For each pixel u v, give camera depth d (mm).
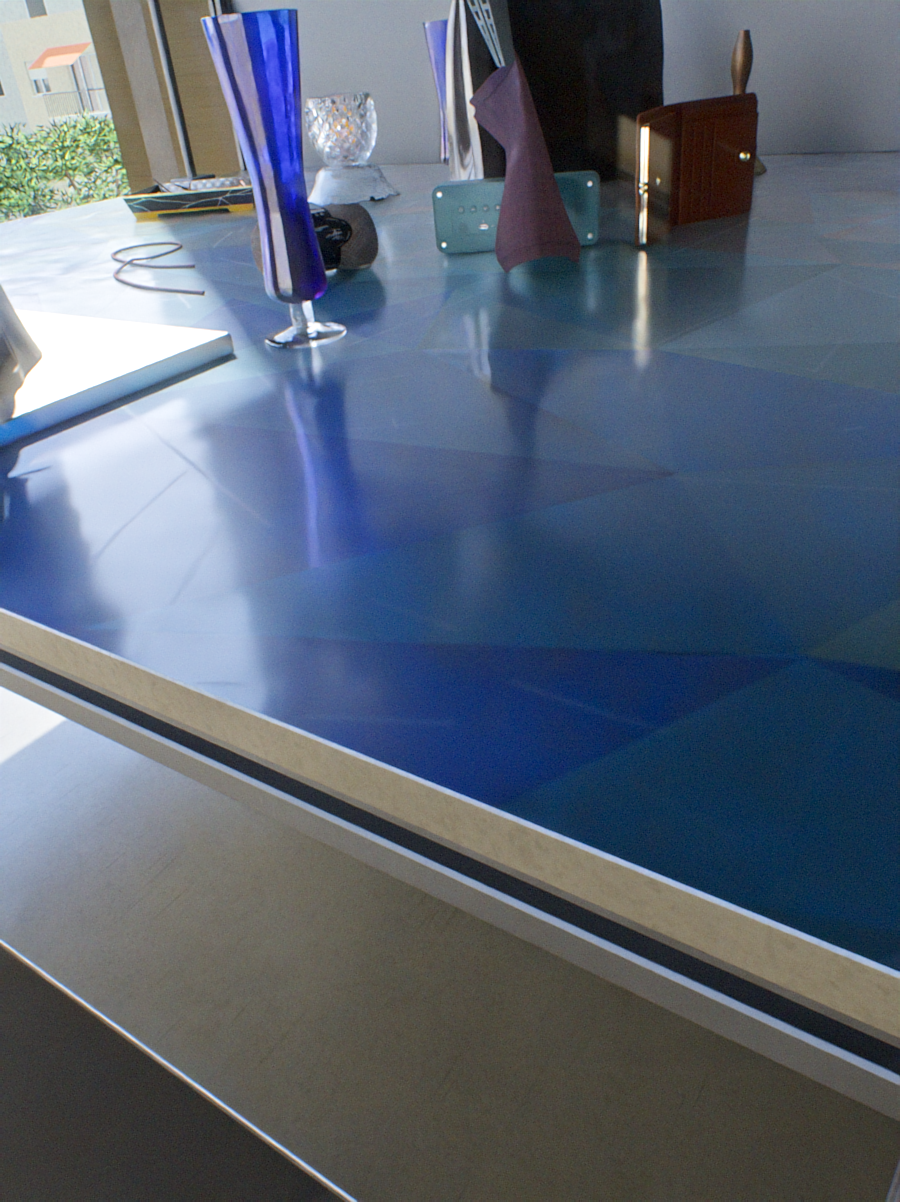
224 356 652
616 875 230
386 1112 731
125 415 559
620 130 1183
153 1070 1038
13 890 971
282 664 312
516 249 762
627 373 540
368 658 311
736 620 310
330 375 591
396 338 652
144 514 430
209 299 820
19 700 1272
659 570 343
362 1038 788
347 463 461
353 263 858
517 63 723
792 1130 690
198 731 342
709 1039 758
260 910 917
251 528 406
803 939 204
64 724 1215
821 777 243
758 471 408
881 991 198
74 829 1042
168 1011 828
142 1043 803
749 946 215
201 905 930
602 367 553
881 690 271
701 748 257
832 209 909
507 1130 710
